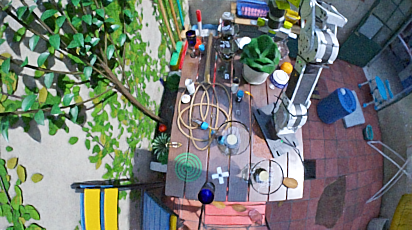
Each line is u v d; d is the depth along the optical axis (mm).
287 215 1026
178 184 496
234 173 507
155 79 918
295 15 1117
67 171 278
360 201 963
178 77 1006
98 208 329
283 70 617
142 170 808
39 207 133
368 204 924
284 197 469
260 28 514
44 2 101
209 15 1514
